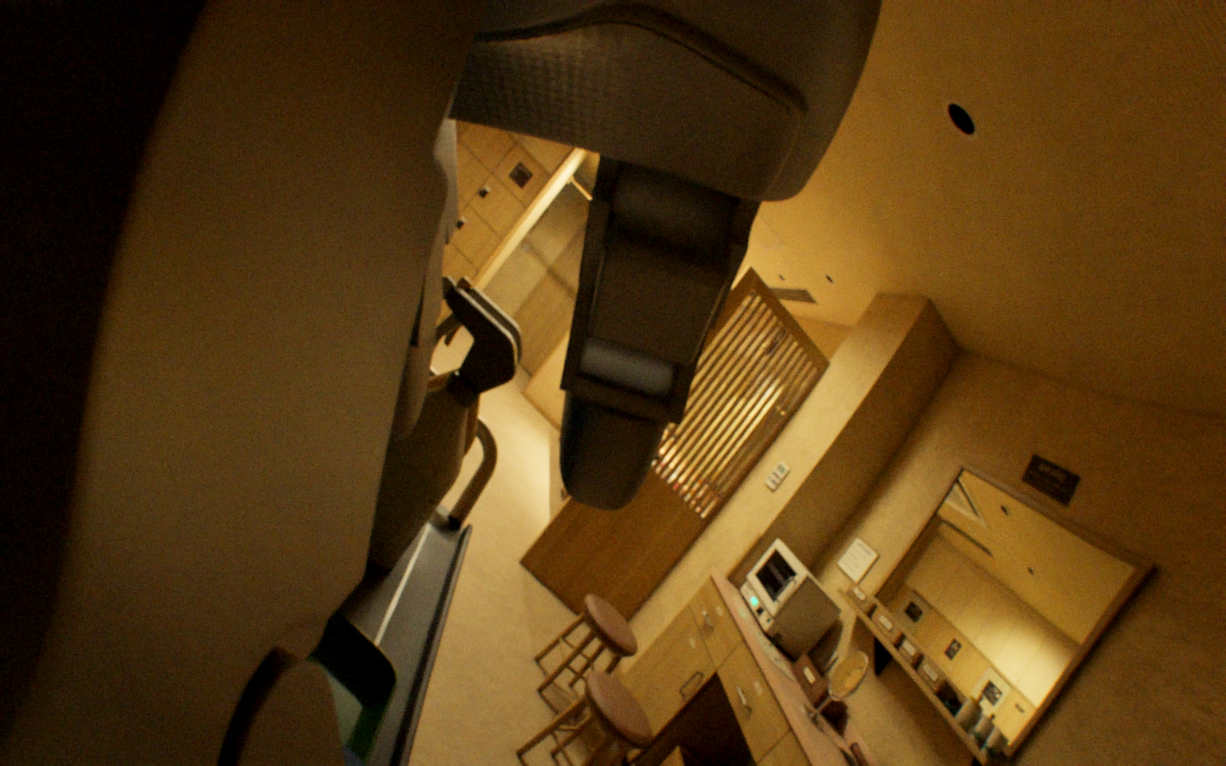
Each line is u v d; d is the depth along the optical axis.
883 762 1.724
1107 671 1.137
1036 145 1.223
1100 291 1.325
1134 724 1.050
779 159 0.057
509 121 0.064
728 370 3.278
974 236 1.963
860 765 1.694
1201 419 1.288
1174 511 1.213
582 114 0.059
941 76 1.452
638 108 0.055
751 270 3.195
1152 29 0.832
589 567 3.378
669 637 2.728
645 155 0.064
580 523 3.335
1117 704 1.087
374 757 0.351
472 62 0.054
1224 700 0.999
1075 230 1.282
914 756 1.612
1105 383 1.565
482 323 0.531
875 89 1.863
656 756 2.298
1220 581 1.089
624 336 0.104
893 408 2.813
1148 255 1.099
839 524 2.880
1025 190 1.431
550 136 0.065
